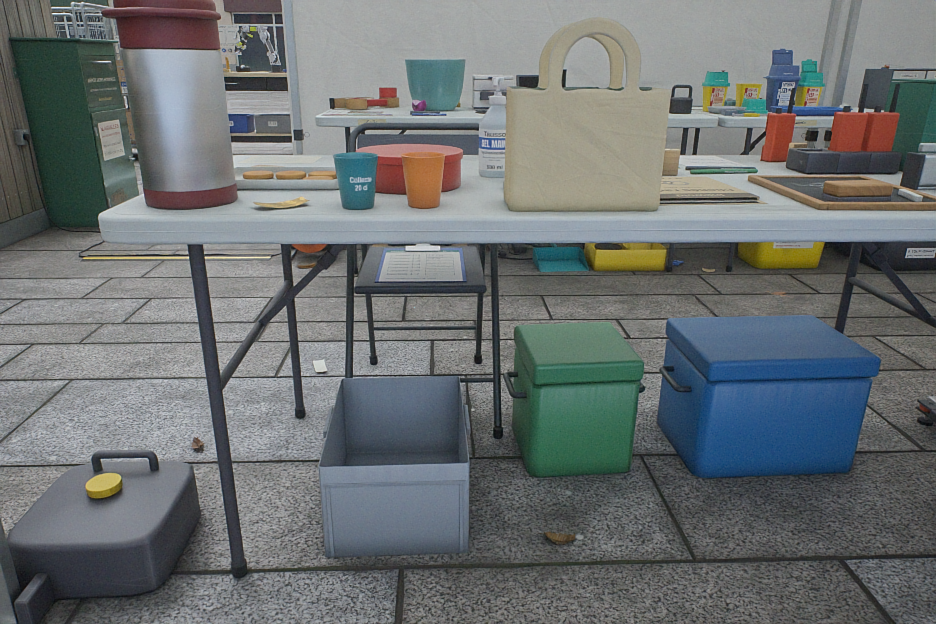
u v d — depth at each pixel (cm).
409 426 175.6
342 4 363.3
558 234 108.0
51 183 404.8
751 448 165.7
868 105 369.2
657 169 108.8
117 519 130.2
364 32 369.0
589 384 160.5
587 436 164.8
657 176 109.2
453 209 111.8
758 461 167.2
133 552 126.0
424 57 372.4
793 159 153.9
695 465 167.9
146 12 97.7
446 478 135.2
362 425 174.8
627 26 371.2
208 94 107.0
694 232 108.8
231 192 114.9
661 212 110.6
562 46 101.9
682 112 324.6
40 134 394.8
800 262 339.4
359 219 106.1
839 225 109.4
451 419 175.6
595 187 109.6
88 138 396.6
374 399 172.3
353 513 136.9
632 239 108.8
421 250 194.2
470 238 107.7
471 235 107.5
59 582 126.9
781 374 159.0
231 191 114.8
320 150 386.9
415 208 112.4
